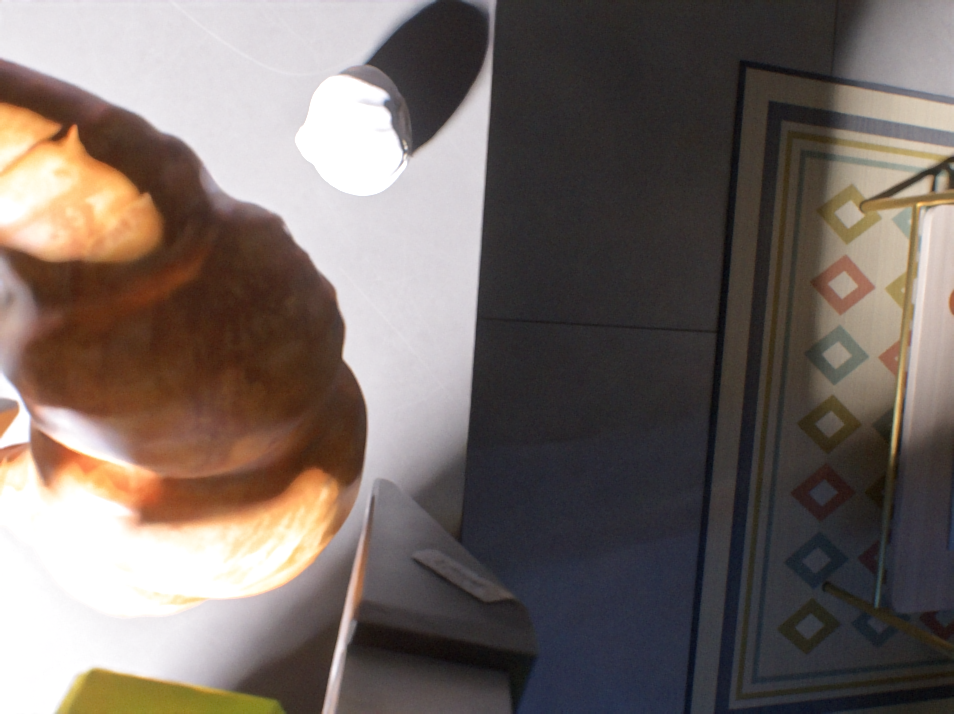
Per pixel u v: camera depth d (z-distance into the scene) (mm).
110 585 158
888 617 1283
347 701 95
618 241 1264
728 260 1318
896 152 1398
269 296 116
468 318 372
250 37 334
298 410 124
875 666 1483
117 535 131
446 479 375
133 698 81
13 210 103
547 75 1207
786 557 1403
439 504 375
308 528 141
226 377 111
